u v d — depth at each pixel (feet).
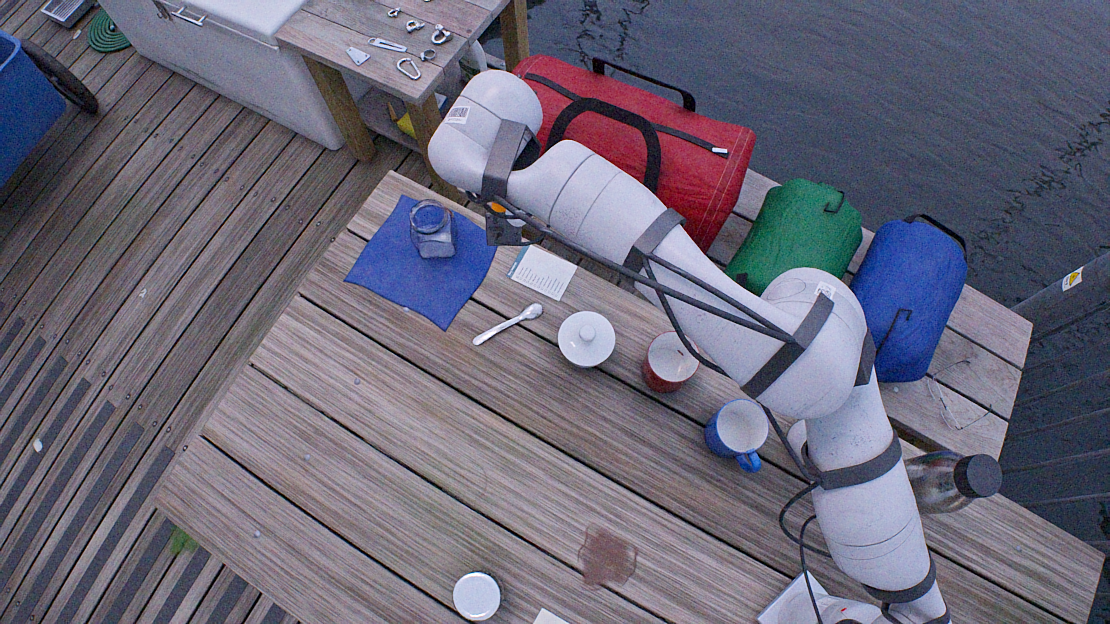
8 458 5.521
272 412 3.243
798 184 4.232
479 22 4.822
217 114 6.959
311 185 6.579
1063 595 2.828
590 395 3.270
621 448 3.172
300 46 4.774
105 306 6.110
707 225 3.981
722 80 11.297
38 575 5.120
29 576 5.112
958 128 10.985
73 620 4.986
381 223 3.634
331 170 6.641
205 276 6.216
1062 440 8.855
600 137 4.052
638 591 2.927
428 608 2.904
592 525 3.041
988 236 10.158
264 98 6.385
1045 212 10.349
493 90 1.540
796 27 11.816
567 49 11.562
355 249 3.576
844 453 1.628
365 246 3.578
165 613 5.043
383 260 3.545
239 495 3.089
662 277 1.468
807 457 1.723
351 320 3.424
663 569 2.962
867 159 10.696
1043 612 2.804
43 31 7.664
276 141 6.796
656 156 3.794
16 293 6.175
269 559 2.978
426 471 3.138
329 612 2.892
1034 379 9.228
